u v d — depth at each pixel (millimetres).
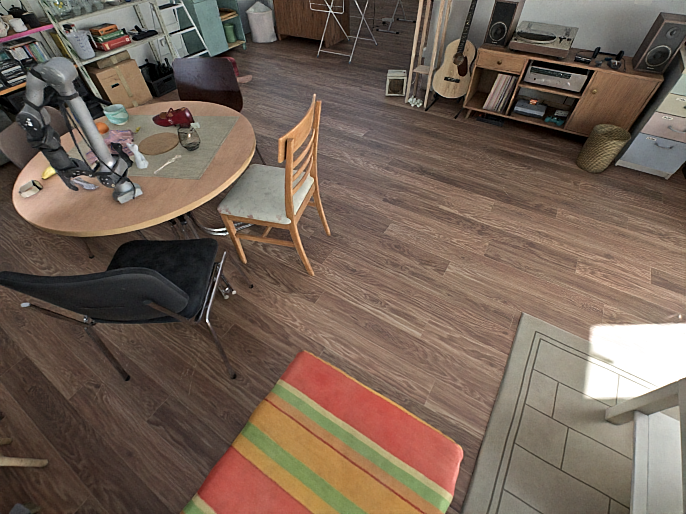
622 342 1550
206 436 1334
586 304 1695
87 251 1952
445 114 3104
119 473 1252
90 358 1570
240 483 857
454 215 2170
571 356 1509
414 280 1828
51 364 1554
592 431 1300
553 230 2055
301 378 1038
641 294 1725
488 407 1379
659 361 1483
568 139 2762
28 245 2095
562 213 2157
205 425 1362
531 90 2955
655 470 1055
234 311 1727
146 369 1528
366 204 2267
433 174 2477
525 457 1250
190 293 1255
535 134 2827
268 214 1540
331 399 993
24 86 2604
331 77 3771
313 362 1073
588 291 1747
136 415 1393
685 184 2329
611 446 1263
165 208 1181
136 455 1293
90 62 2924
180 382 1484
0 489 1221
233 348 1588
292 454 901
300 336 1622
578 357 1505
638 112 2280
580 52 2449
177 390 1461
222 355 1367
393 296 1762
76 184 1297
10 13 2541
